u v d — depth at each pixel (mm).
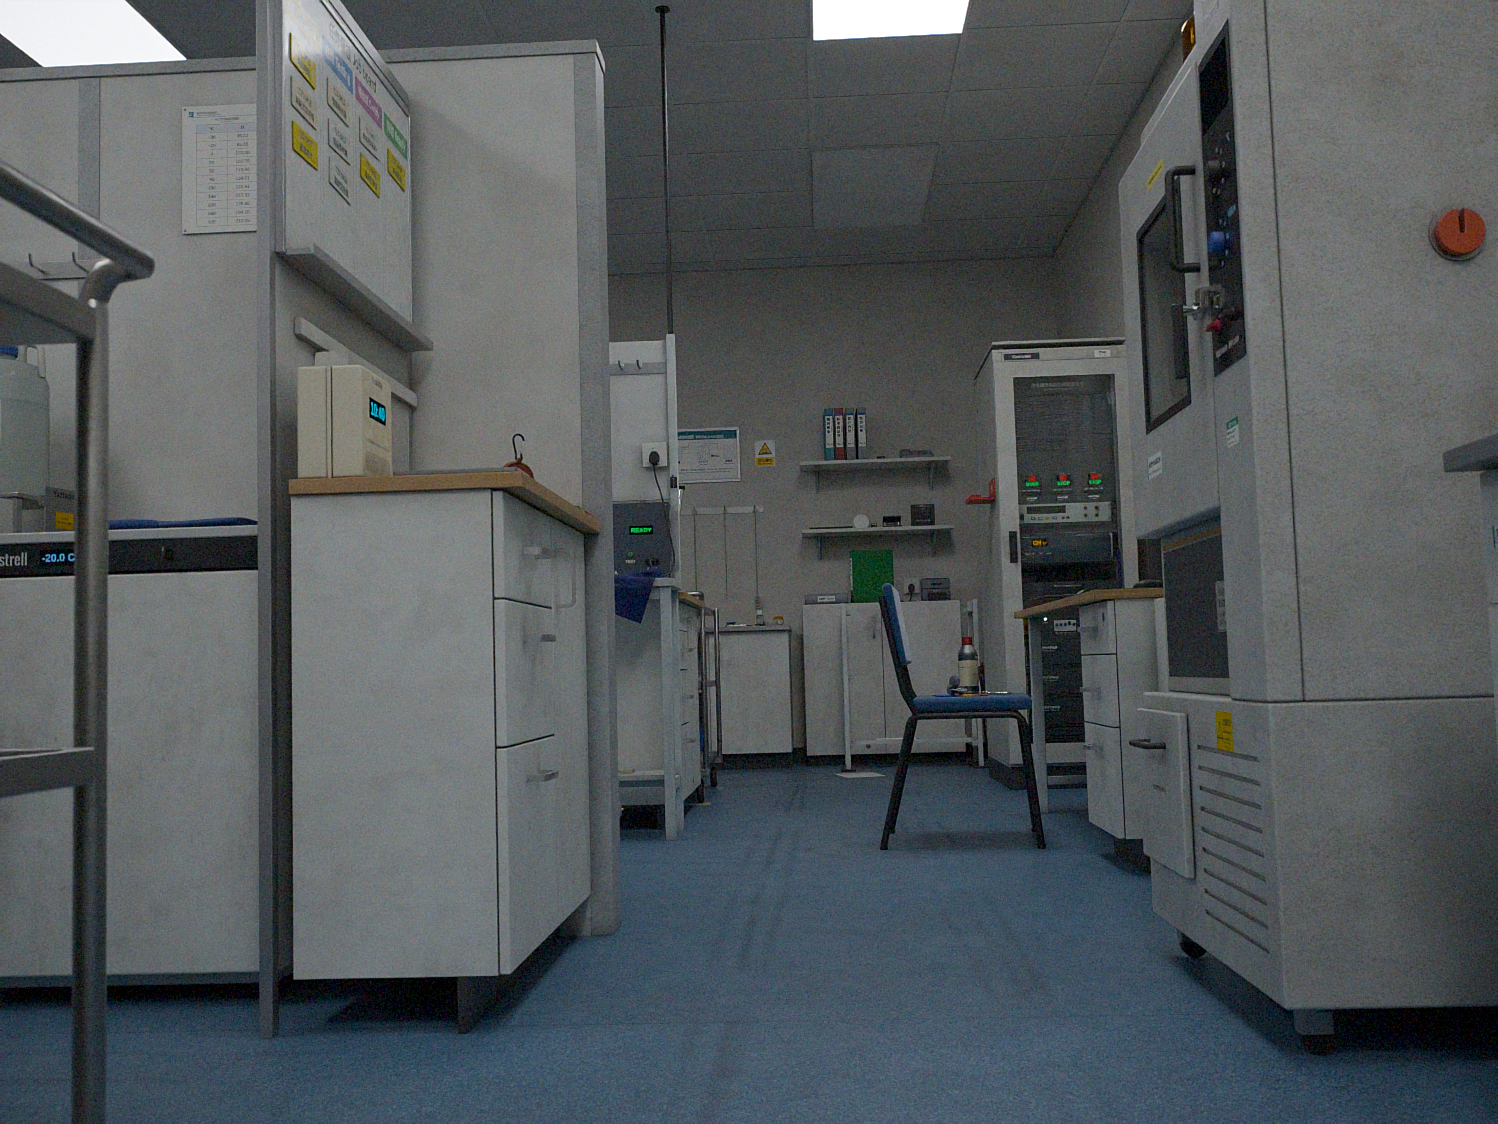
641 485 5158
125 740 2554
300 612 2349
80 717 1128
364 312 2819
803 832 4920
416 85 3266
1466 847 1987
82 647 1132
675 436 5152
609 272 8755
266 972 2299
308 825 2323
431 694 2328
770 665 8026
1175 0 5334
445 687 2328
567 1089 1967
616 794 3208
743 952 2877
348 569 2350
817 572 8615
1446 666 2006
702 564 8653
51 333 1111
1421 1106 1789
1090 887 3567
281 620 2391
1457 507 2021
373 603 2344
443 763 2319
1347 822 1998
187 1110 1920
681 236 8068
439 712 2326
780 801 6073
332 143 2680
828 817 5381
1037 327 8654
